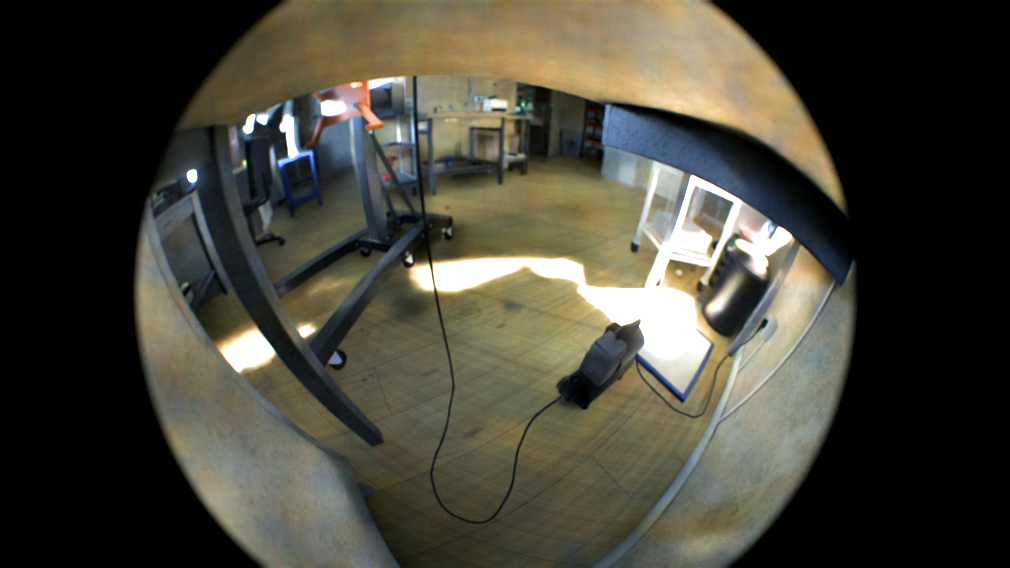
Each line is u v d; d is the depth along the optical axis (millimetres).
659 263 981
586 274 1165
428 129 1691
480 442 560
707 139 233
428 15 69
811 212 107
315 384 313
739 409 386
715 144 225
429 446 541
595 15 58
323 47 69
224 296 918
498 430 589
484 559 310
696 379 652
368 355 753
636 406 625
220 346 640
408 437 554
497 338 844
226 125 93
